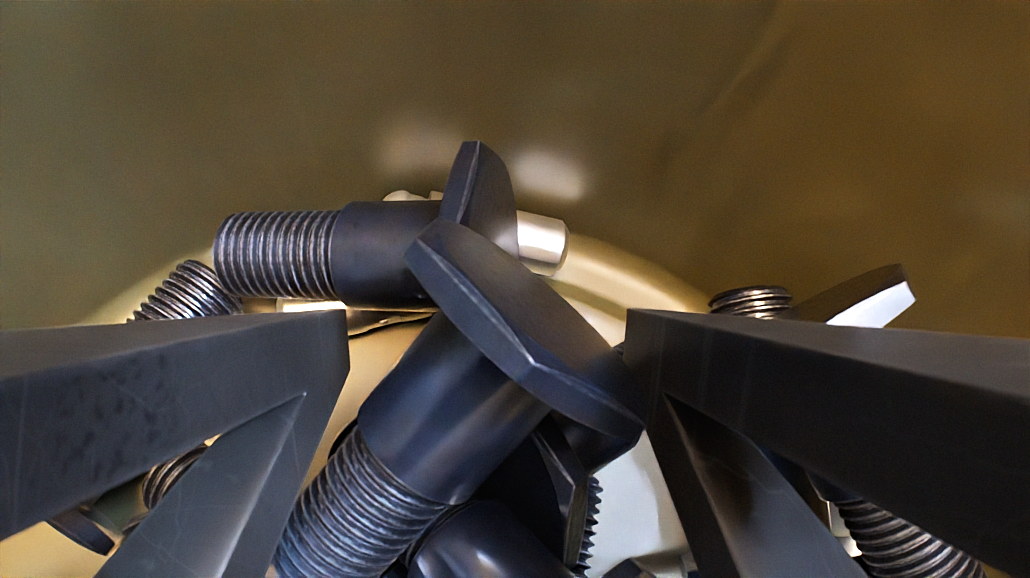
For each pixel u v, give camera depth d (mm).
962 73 76
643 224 138
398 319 135
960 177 87
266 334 74
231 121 111
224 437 79
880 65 82
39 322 126
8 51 80
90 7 81
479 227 107
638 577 85
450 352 82
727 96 99
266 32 95
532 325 76
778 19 84
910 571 92
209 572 64
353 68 105
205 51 95
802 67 89
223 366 64
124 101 98
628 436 80
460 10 95
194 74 99
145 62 93
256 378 72
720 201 121
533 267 139
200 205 128
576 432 108
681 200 126
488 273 82
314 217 121
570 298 146
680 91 102
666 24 91
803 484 112
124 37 87
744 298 122
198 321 72
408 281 112
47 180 102
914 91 82
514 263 99
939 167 88
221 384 64
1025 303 92
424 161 132
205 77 100
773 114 98
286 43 98
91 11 81
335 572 89
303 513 92
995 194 85
